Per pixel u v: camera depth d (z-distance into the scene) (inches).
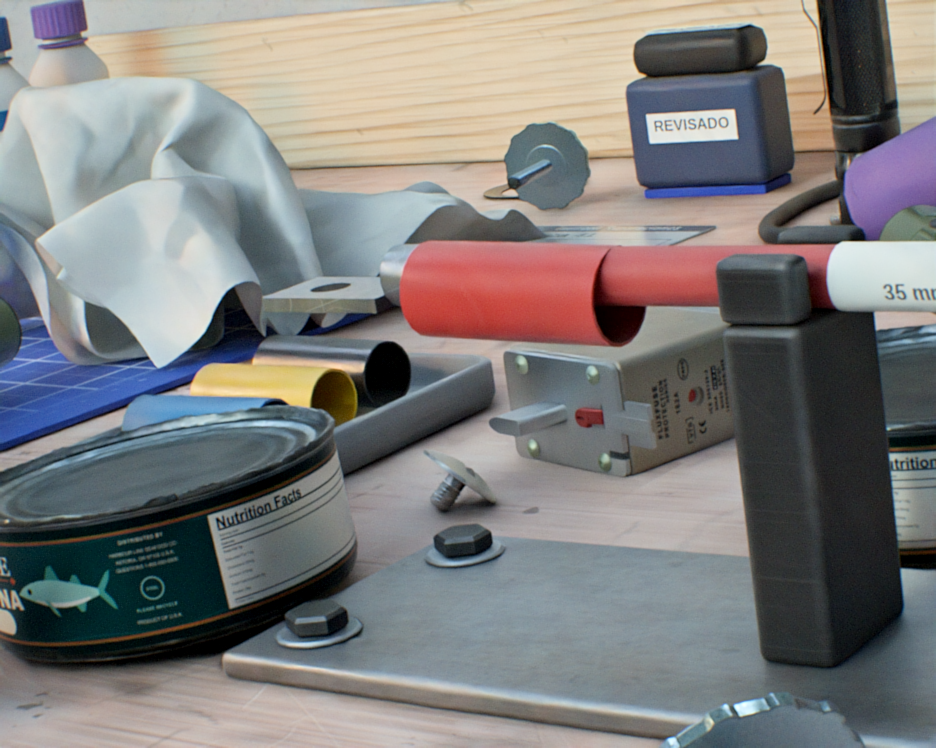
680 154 37.36
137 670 19.14
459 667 17.48
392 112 45.65
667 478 22.36
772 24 40.06
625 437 22.50
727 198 37.02
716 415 23.17
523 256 17.42
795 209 34.45
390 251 18.29
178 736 17.54
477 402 25.68
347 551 19.96
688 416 22.94
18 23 52.49
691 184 37.47
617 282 16.92
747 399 16.08
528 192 38.35
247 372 25.15
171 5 49.48
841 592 16.30
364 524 22.33
